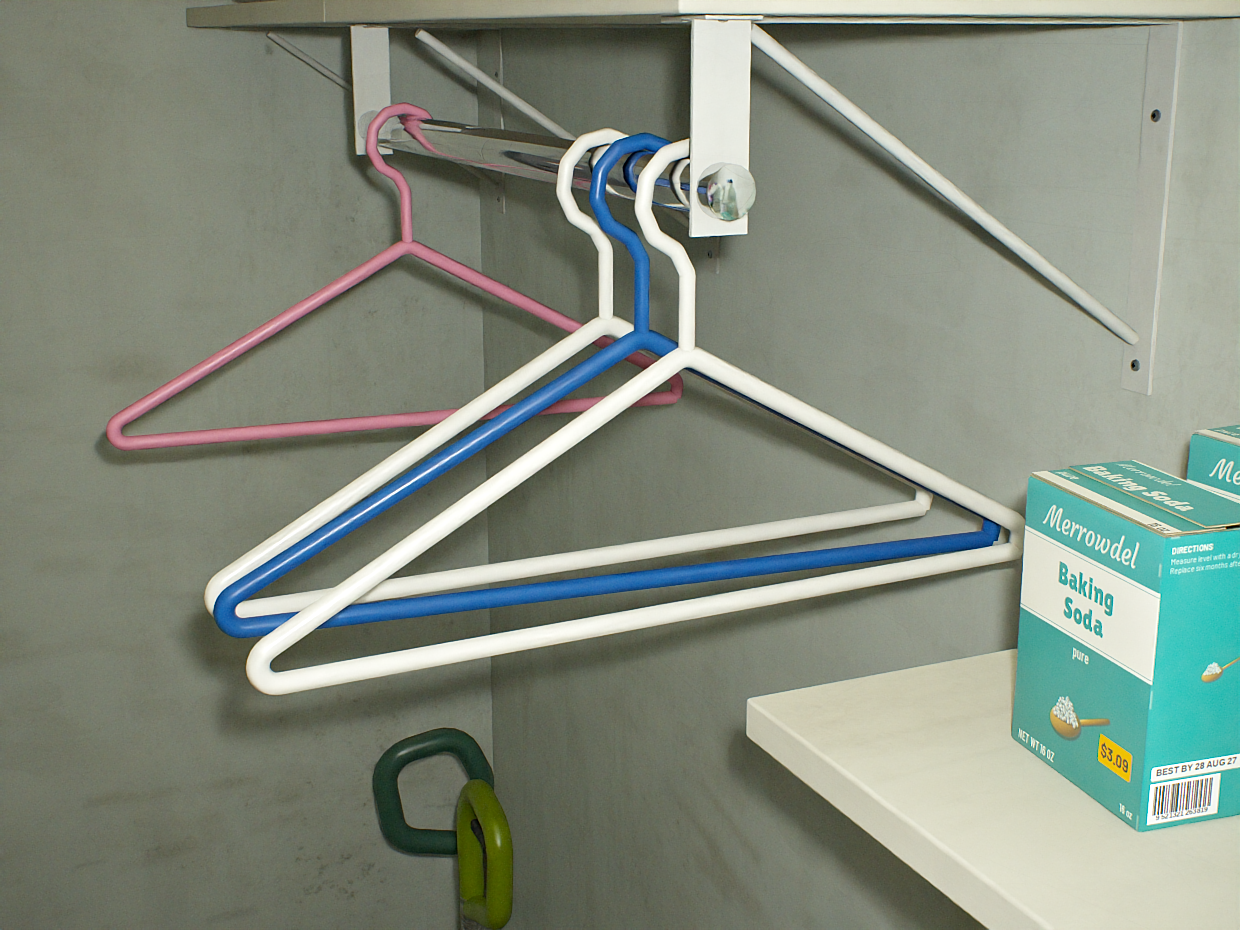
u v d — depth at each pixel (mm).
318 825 1966
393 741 1981
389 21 1029
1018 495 1003
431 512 1930
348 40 1758
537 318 1734
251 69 1723
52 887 1846
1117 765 598
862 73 1112
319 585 1893
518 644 750
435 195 1839
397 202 1823
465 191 1853
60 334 1707
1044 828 594
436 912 2063
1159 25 847
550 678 1817
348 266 1817
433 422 1193
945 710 698
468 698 2009
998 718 689
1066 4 732
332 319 1824
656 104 1412
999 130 982
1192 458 708
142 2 1663
